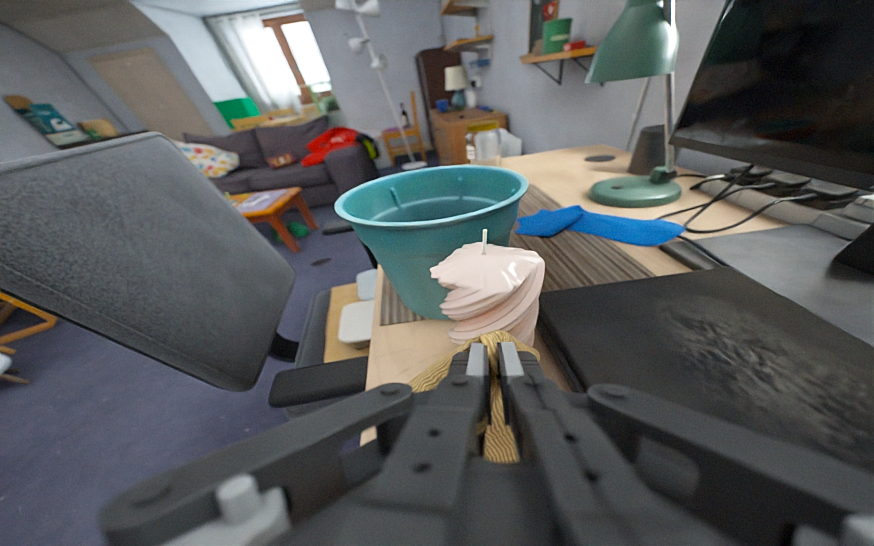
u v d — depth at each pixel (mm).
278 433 65
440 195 337
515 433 83
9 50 2776
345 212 241
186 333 404
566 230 456
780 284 293
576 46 866
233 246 570
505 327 188
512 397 80
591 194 536
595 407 72
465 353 121
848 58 239
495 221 225
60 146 2968
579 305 268
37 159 323
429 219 355
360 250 1951
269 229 2297
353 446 890
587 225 456
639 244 399
